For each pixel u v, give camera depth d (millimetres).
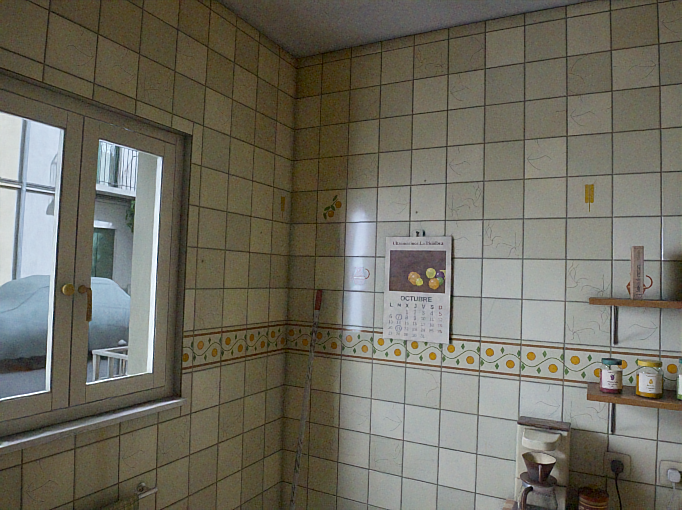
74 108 1383
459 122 1952
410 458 1974
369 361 2081
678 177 1592
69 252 1376
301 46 2212
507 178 1855
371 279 2097
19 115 1248
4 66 1174
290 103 2294
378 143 2115
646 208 1632
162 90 1621
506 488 1795
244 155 2004
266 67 2126
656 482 1574
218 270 1875
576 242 1731
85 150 1416
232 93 1935
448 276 1930
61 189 1356
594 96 1725
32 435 1243
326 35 2101
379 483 2030
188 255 1737
